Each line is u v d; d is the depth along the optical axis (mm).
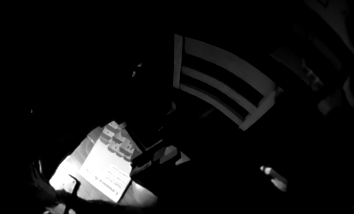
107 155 515
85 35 2363
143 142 251
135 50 1786
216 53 382
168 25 1876
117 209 426
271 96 297
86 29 2473
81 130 193
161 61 1595
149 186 256
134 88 233
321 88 493
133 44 1851
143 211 404
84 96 212
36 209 484
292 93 818
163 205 311
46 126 158
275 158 849
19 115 1669
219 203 347
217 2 1228
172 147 472
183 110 821
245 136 1031
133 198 431
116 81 185
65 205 459
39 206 488
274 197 290
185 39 416
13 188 161
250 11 1094
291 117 909
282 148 851
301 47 682
